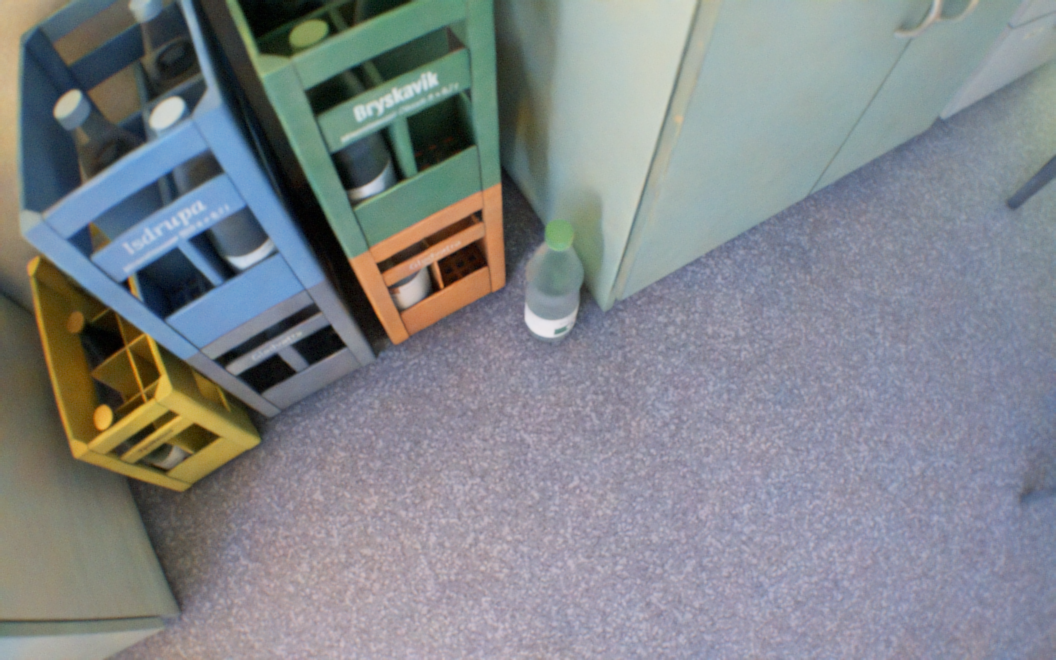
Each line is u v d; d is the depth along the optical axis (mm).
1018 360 1046
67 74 546
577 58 668
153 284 674
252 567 904
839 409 1009
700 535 942
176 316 613
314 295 738
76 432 666
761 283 1077
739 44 488
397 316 926
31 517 608
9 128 569
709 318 1053
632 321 1048
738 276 1079
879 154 1068
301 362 885
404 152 628
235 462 956
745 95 580
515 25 759
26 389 729
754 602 908
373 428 982
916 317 1067
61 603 579
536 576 918
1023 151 1224
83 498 763
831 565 926
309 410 988
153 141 412
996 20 752
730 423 998
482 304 1051
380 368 1013
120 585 740
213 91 426
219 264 635
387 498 949
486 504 951
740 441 989
